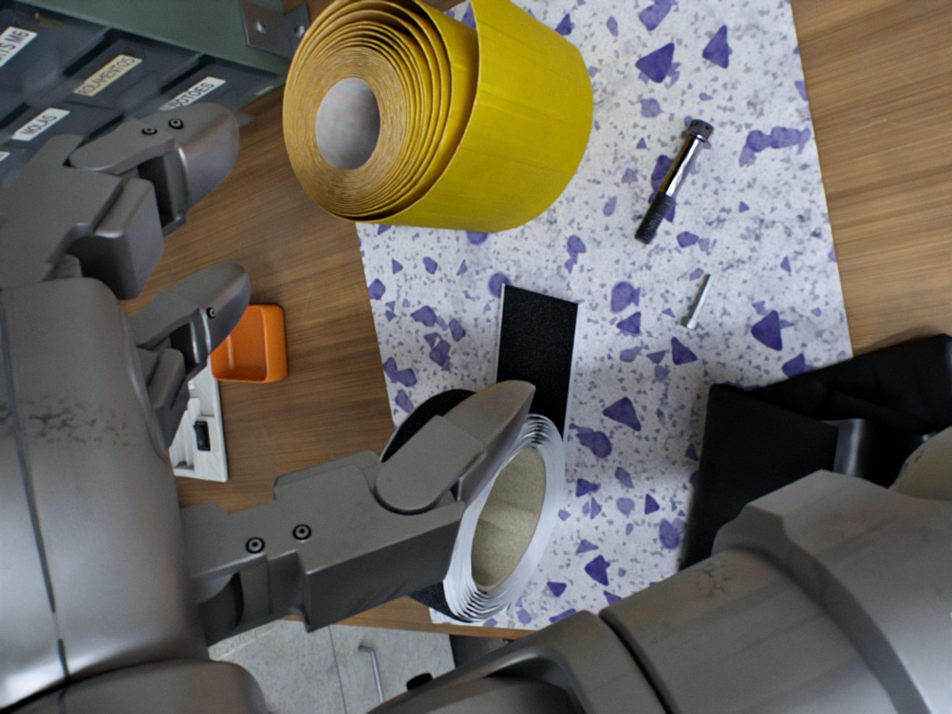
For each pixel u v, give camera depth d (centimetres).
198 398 61.2
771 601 11.0
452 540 15.5
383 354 50.2
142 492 12.1
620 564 42.2
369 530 14.4
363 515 14.6
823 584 10.6
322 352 53.7
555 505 42.7
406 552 14.8
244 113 55.1
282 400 56.8
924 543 10.4
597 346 41.3
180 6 44.1
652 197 38.5
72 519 11.2
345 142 37.4
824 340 34.7
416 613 51.8
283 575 14.2
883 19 31.8
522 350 43.3
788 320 35.5
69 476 11.4
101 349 12.8
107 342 13.0
